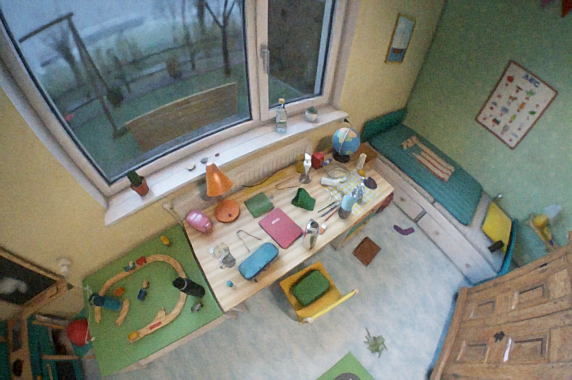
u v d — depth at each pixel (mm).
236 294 820
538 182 1142
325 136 1597
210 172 717
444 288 1434
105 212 751
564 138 792
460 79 1446
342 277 1500
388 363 1080
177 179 915
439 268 1556
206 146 1071
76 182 561
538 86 832
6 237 346
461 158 1853
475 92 1383
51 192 482
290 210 1121
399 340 1185
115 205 784
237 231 1016
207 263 894
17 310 462
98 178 708
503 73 1050
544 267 609
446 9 1131
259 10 659
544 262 624
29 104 299
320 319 1293
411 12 1028
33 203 426
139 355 667
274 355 1113
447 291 1414
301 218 1094
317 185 1247
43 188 444
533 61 772
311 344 1177
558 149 873
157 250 1052
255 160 1184
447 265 1573
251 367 1045
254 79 954
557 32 474
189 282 792
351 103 1481
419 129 2171
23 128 286
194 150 1033
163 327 791
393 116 2046
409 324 1259
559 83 661
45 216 496
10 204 333
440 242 1645
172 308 863
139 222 962
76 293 845
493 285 981
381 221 1848
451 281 1472
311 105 1343
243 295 821
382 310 1338
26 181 369
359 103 1547
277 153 1235
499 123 1307
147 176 914
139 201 814
